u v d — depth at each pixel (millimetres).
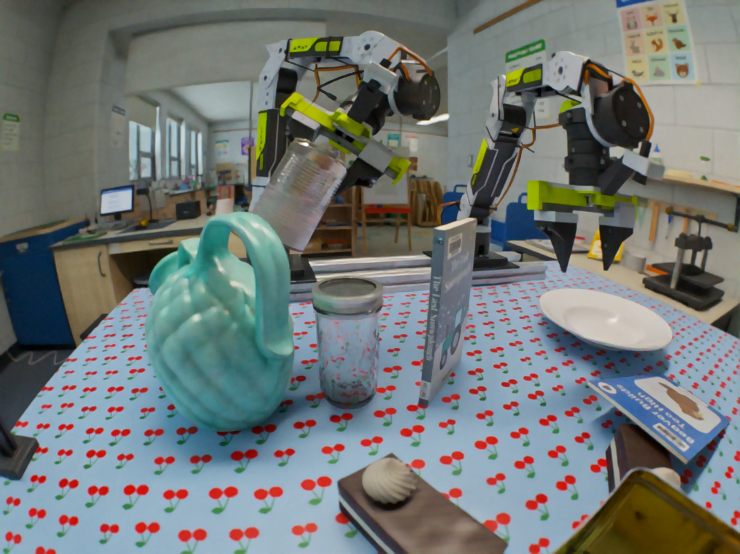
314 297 321
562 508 206
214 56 2116
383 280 700
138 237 1478
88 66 1607
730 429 219
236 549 178
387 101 417
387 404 364
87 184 1946
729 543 57
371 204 4222
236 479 245
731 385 297
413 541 163
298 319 579
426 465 274
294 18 2183
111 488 198
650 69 922
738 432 208
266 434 307
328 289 333
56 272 1436
